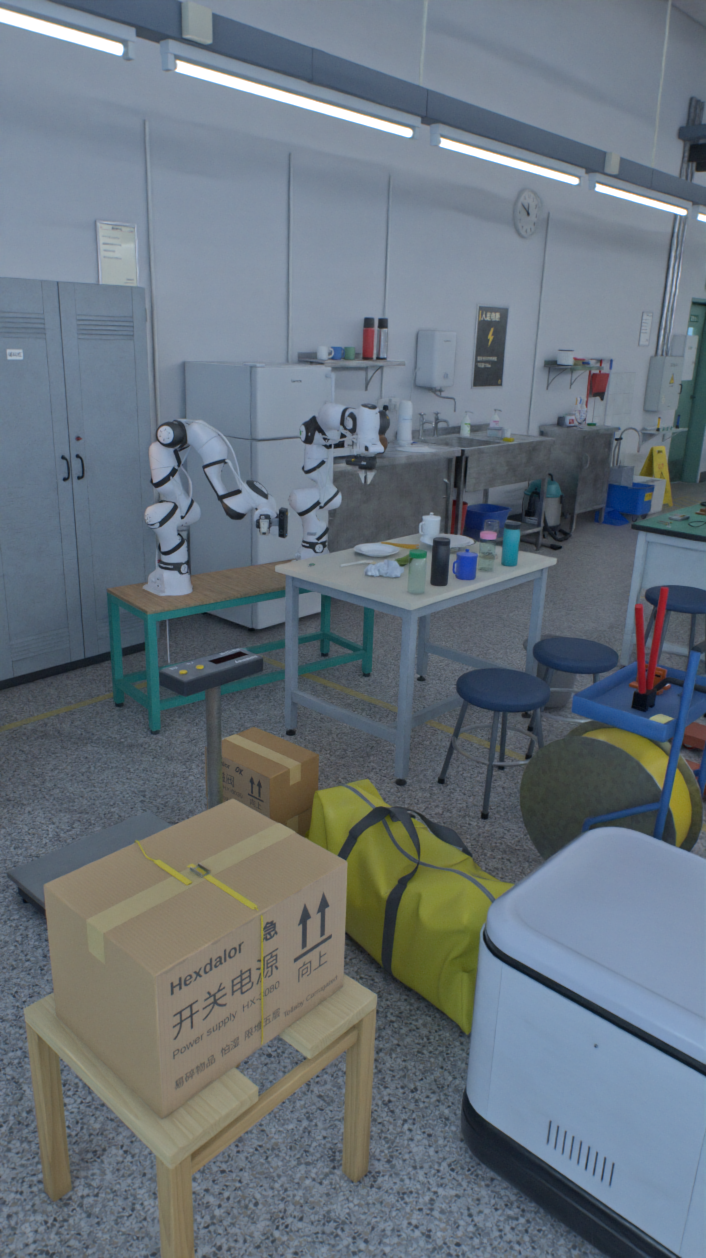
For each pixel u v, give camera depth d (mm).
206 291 4924
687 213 5495
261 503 3576
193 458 4978
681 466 10886
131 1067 1424
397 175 5801
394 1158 1849
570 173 4455
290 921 1512
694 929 1640
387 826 2511
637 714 2329
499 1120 1746
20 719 3820
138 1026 1374
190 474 5028
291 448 4779
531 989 1614
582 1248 1679
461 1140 1896
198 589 3843
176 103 4514
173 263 4726
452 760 3586
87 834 2980
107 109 4255
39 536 4025
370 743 3709
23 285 3694
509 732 3857
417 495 5876
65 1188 1743
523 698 3074
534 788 2602
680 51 8084
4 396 3748
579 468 7668
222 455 3572
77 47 4080
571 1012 1562
